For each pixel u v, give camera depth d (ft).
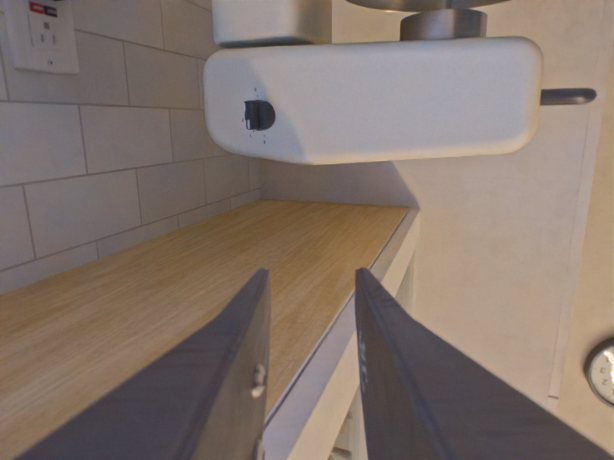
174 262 1.569
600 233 4.939
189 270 1.482
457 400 0.174
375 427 0.258
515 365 2.566
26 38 1.278
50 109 1.389
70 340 1.005
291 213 2.405
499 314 2.530
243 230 2.031
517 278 2.448
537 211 2.333
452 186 2.457
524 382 2.571
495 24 2.200
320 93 1.342
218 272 1.460
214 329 0.236
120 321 1.101
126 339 1.008
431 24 1.220
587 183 2.224
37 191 1.368
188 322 1.093
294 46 1.385
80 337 1.019
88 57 1.513
